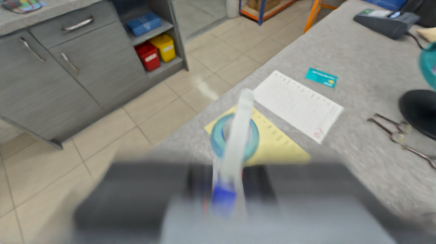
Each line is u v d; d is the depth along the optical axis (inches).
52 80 43.92
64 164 54.28
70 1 36.77
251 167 3.27
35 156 55.82
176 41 64.95
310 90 20.32
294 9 103.86
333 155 2.20
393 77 21.30
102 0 41.49
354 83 20.85
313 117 18.30
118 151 56.33
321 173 2.02
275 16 99.86
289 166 2.11
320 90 20.33
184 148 16.63
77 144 57.88
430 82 14.26
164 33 67.19
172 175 2.03
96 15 42.37
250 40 87.77
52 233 44.45
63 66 43.80
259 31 91.95
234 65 77.84
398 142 16.65
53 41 39.73
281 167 2.12
